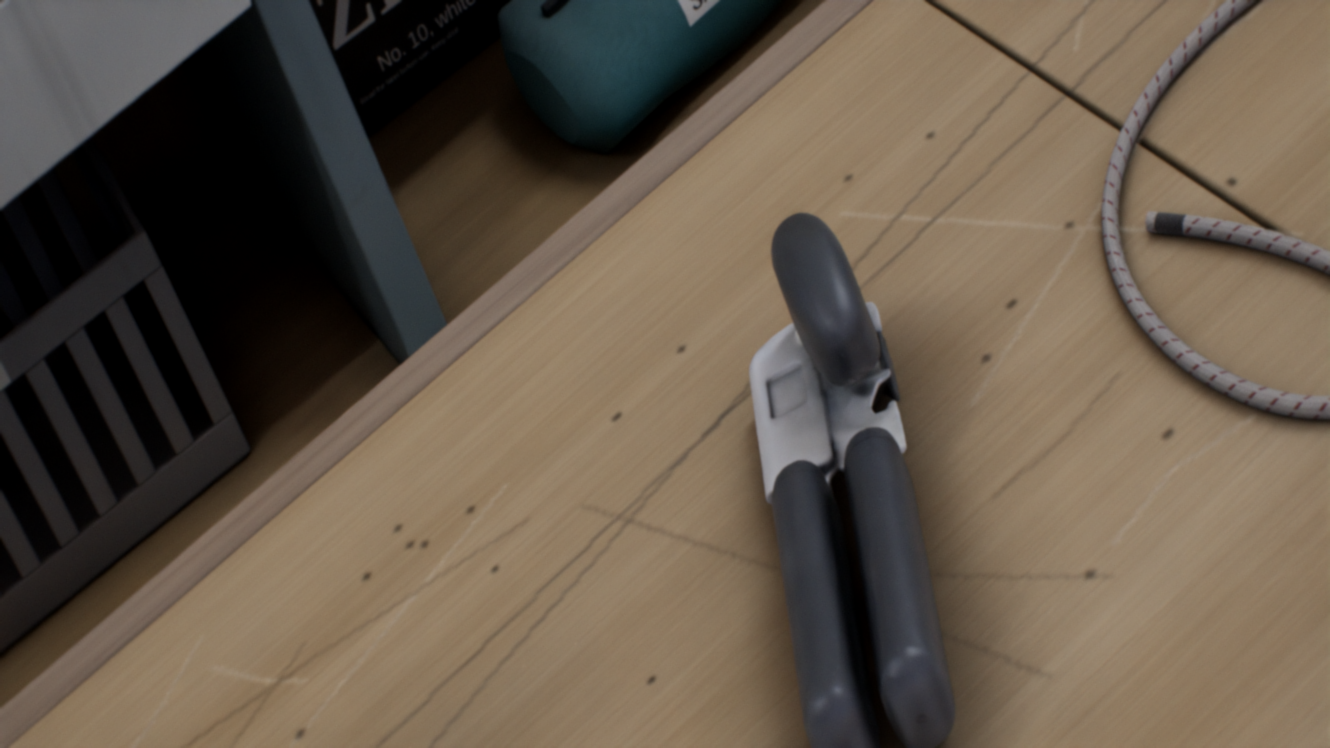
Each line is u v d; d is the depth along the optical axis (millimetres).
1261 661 810
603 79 2375
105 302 2255
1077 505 884
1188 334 915
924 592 842
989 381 941
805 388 948
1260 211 941
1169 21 1032
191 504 2353
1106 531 871
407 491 1034
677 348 1024
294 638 1004
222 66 2461
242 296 2537
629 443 999
